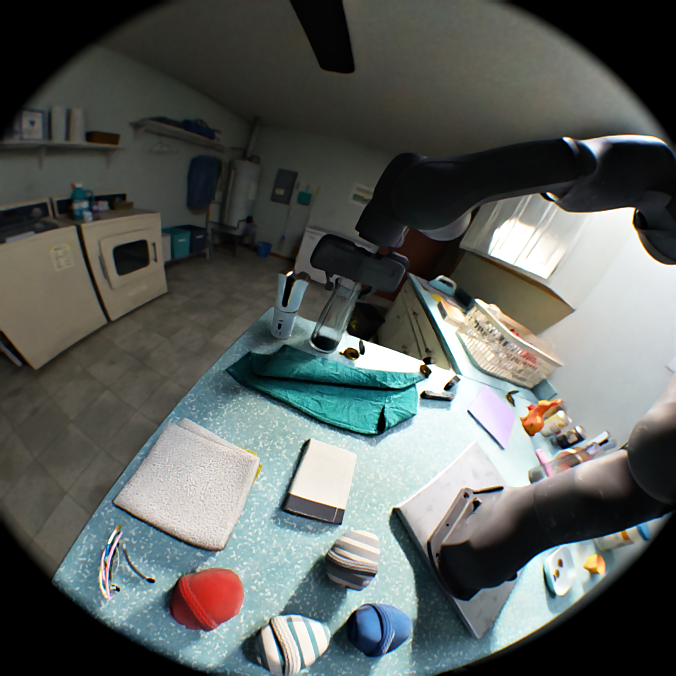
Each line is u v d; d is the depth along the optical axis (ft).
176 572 0.287
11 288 1.111
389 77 2.246
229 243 11.164
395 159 0.795
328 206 9.384
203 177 5.762
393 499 0.815
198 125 4.088
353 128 5.593
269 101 4.344
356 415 1.228
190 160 5.422
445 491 0.851
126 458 1.945
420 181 0.549
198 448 0.683
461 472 0.978
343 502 0.739
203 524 0.448
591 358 1.615
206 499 0.531
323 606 0.324
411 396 1.521
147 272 4.322
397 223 0.960
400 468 0.988
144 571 0.233
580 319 1.934
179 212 6.546
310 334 1.806
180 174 5.443
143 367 3.366
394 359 1.903
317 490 0.750
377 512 0.741
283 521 0.613
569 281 1.860
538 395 2.244
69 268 2.193
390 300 11.407
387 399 1.426
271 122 6.424
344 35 1.218
